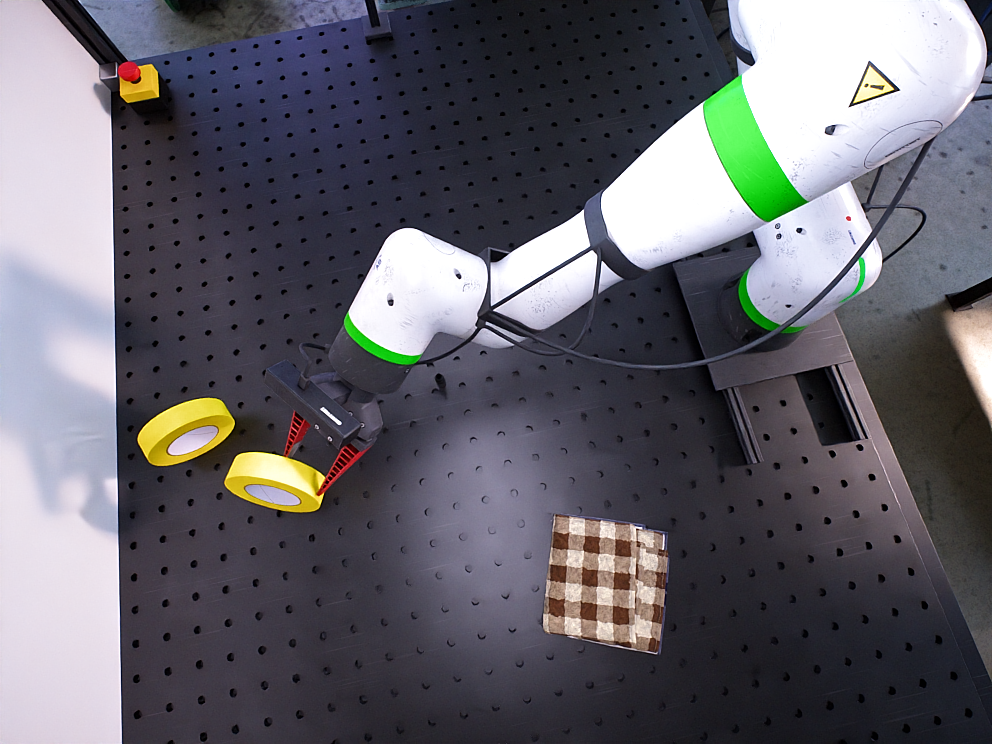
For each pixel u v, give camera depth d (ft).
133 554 2.856
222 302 3.253
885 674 2.615
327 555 2.831
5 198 2.608
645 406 3.013
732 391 2.968
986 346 5.903
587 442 2.964
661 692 2.616
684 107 3.569
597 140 3.513
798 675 2.623
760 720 2.573
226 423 2.870
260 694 2.655
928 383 5.803
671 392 3.031
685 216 1.508
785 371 2.961
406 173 3.477
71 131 3.207
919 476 5.534
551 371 3.082
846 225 2.281
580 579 2.706
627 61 3.686
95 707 2.499
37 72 3.022
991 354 5.876
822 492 2.860
